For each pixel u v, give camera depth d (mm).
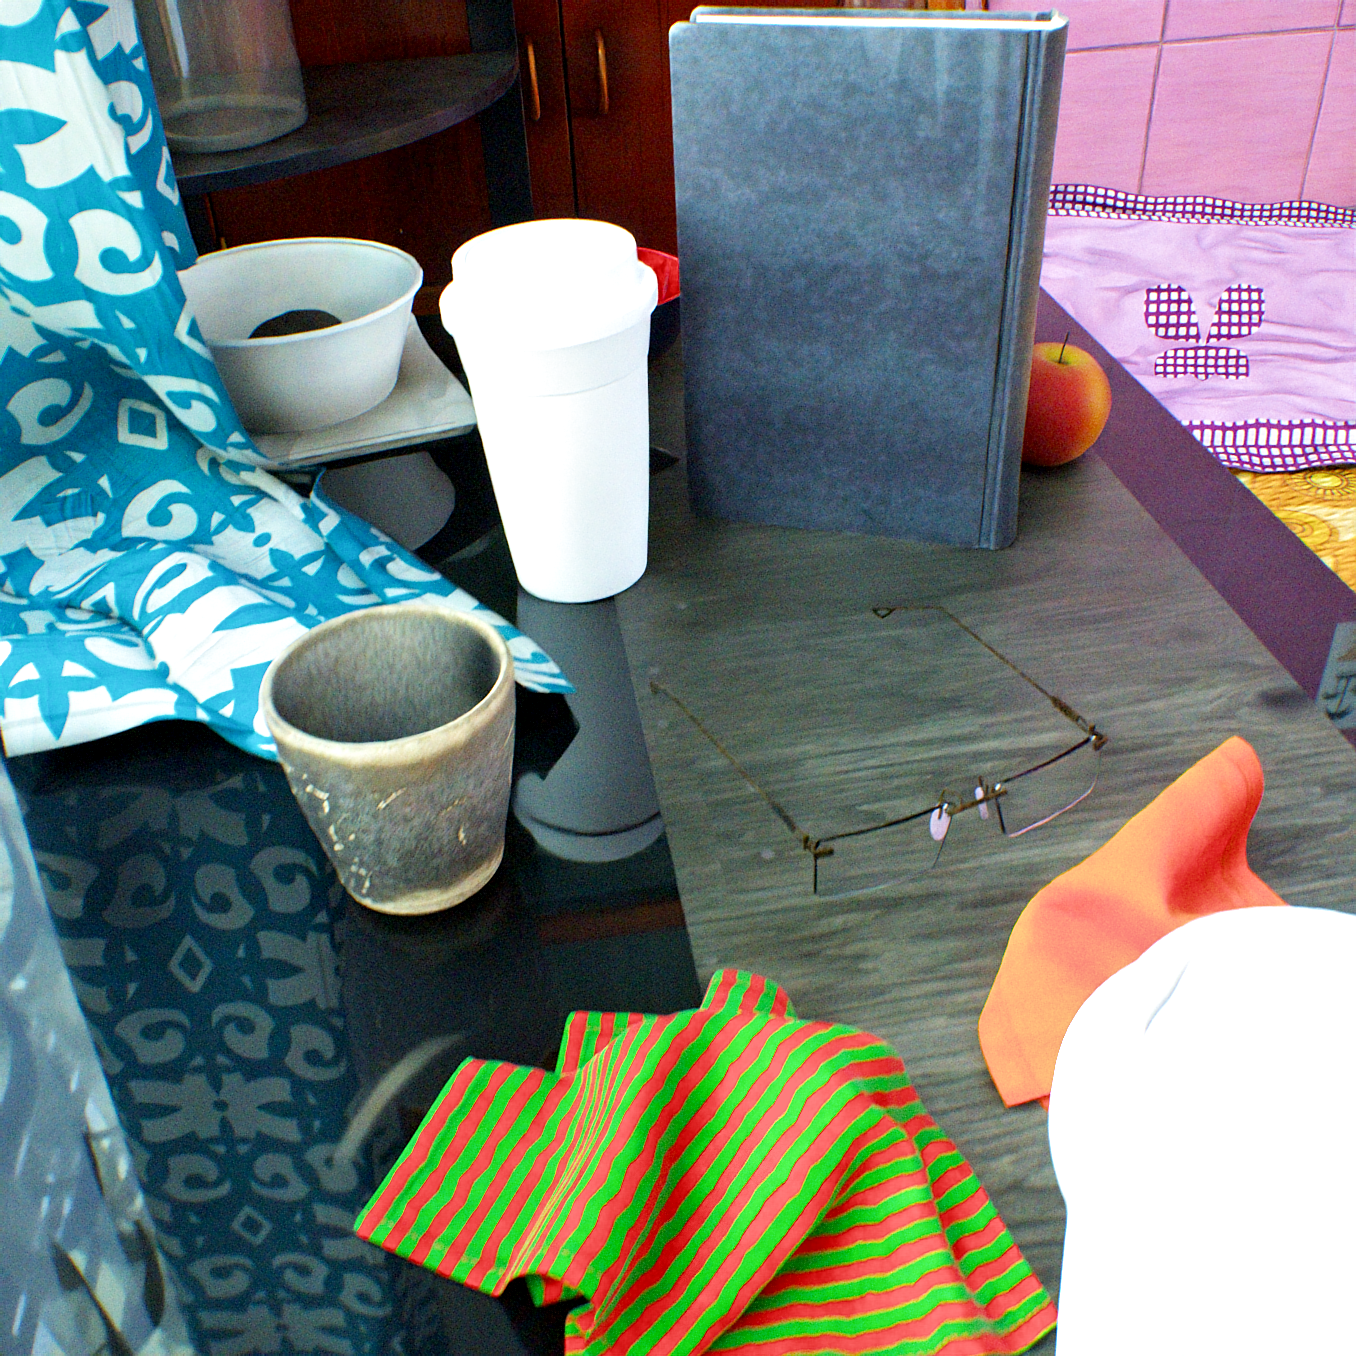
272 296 897
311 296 901
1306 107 1581
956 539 696
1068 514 719
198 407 652
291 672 493
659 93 1452
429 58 1353
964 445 666
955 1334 361
